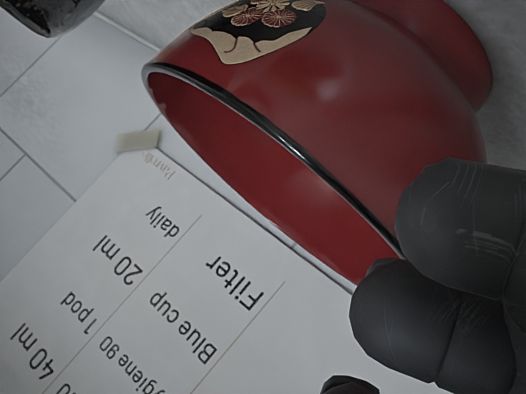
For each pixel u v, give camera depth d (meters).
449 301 0.088
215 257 0.318
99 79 0.422
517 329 0.082
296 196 0.227
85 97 0.417
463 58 0.153
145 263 0.330
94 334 0.319
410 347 0.088
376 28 0.130
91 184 0.376
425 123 0.123
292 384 0.272
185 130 0.206
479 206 0.069
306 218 0.225
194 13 0.298
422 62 0.130
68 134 0.405
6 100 0.445
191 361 0.293
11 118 0.433
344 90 0.118
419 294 0.089
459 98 0.135
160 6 0.329
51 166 0.395
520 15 0.136
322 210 0.224
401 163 0.119
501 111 0.175
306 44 0.124
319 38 0.125
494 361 0.083
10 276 0.359
